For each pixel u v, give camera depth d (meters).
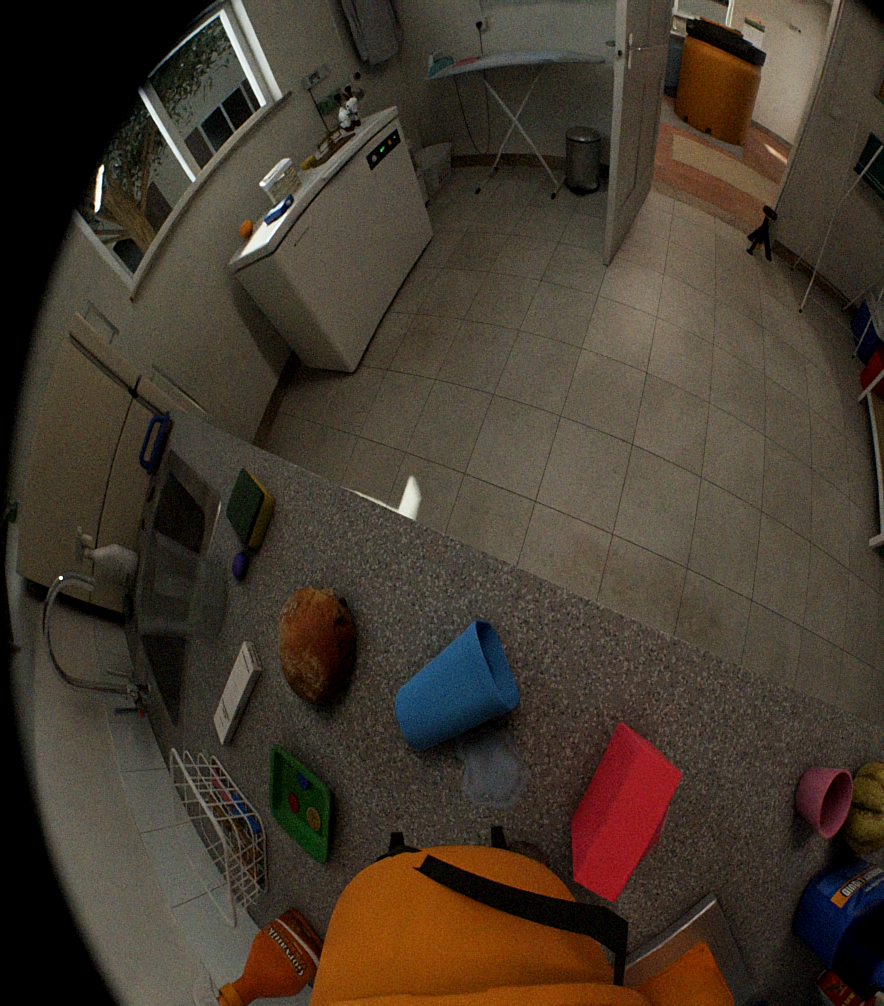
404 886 0.054
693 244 1.512
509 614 0.303
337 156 0.751
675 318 1.402
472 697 0.234
